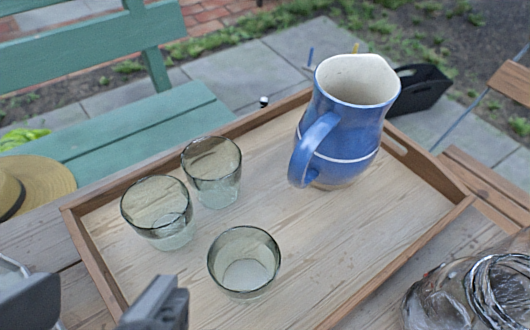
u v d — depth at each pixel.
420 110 1.651
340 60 0.390
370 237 0.453
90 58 0.839
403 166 0.528
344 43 1.986
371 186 0.503
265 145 0.540
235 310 0.389
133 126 0.934
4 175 0.700
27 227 0.445
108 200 0.460
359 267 0.427
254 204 0.474
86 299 0.395
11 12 0.700
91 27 0.801
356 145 0.390
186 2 2.175
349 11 2.179
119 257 0.419
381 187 0.502
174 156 0.481
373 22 2.147
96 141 0.896
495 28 2.182
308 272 0.420
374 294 0.415
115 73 1.724
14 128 1.471
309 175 0.415
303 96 0.581
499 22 2.230
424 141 1.546
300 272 0.419
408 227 0.464
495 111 1.698
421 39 2.057
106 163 0.854
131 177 0.456
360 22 2.084
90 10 2.061
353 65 0.398
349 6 2.189
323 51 1.927
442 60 1.940
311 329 0.381
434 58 1.914
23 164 0.830
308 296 0.402
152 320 0.090
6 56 0.739
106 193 0.447
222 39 1.953
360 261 0.432
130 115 0.958
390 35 2.068
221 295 0.398
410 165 0.519
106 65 1.760
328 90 0.427
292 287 0.408
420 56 1.927
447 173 0.475
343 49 1.949
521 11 2.334
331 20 2.139
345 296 0.405
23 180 0.793
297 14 2.161
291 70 1.808
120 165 0.853
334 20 2.140
